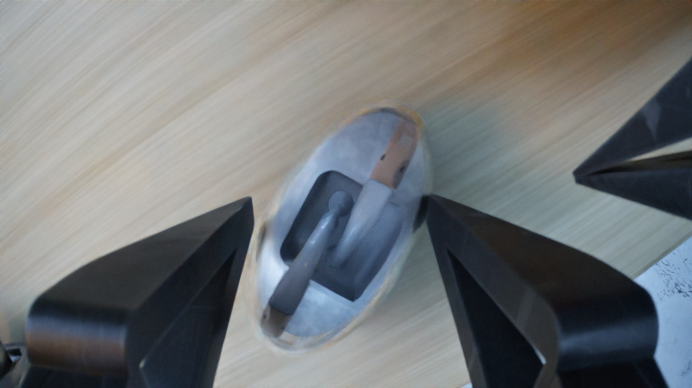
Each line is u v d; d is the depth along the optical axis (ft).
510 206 0.629
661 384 0.218
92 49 0.655
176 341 0.364
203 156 0.654
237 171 0.652
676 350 1.093
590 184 0.316
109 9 0.648
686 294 1.080
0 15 0.663
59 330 0.232
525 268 0.288
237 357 0.675
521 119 0.618
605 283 0.257
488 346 0.359
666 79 0.595
